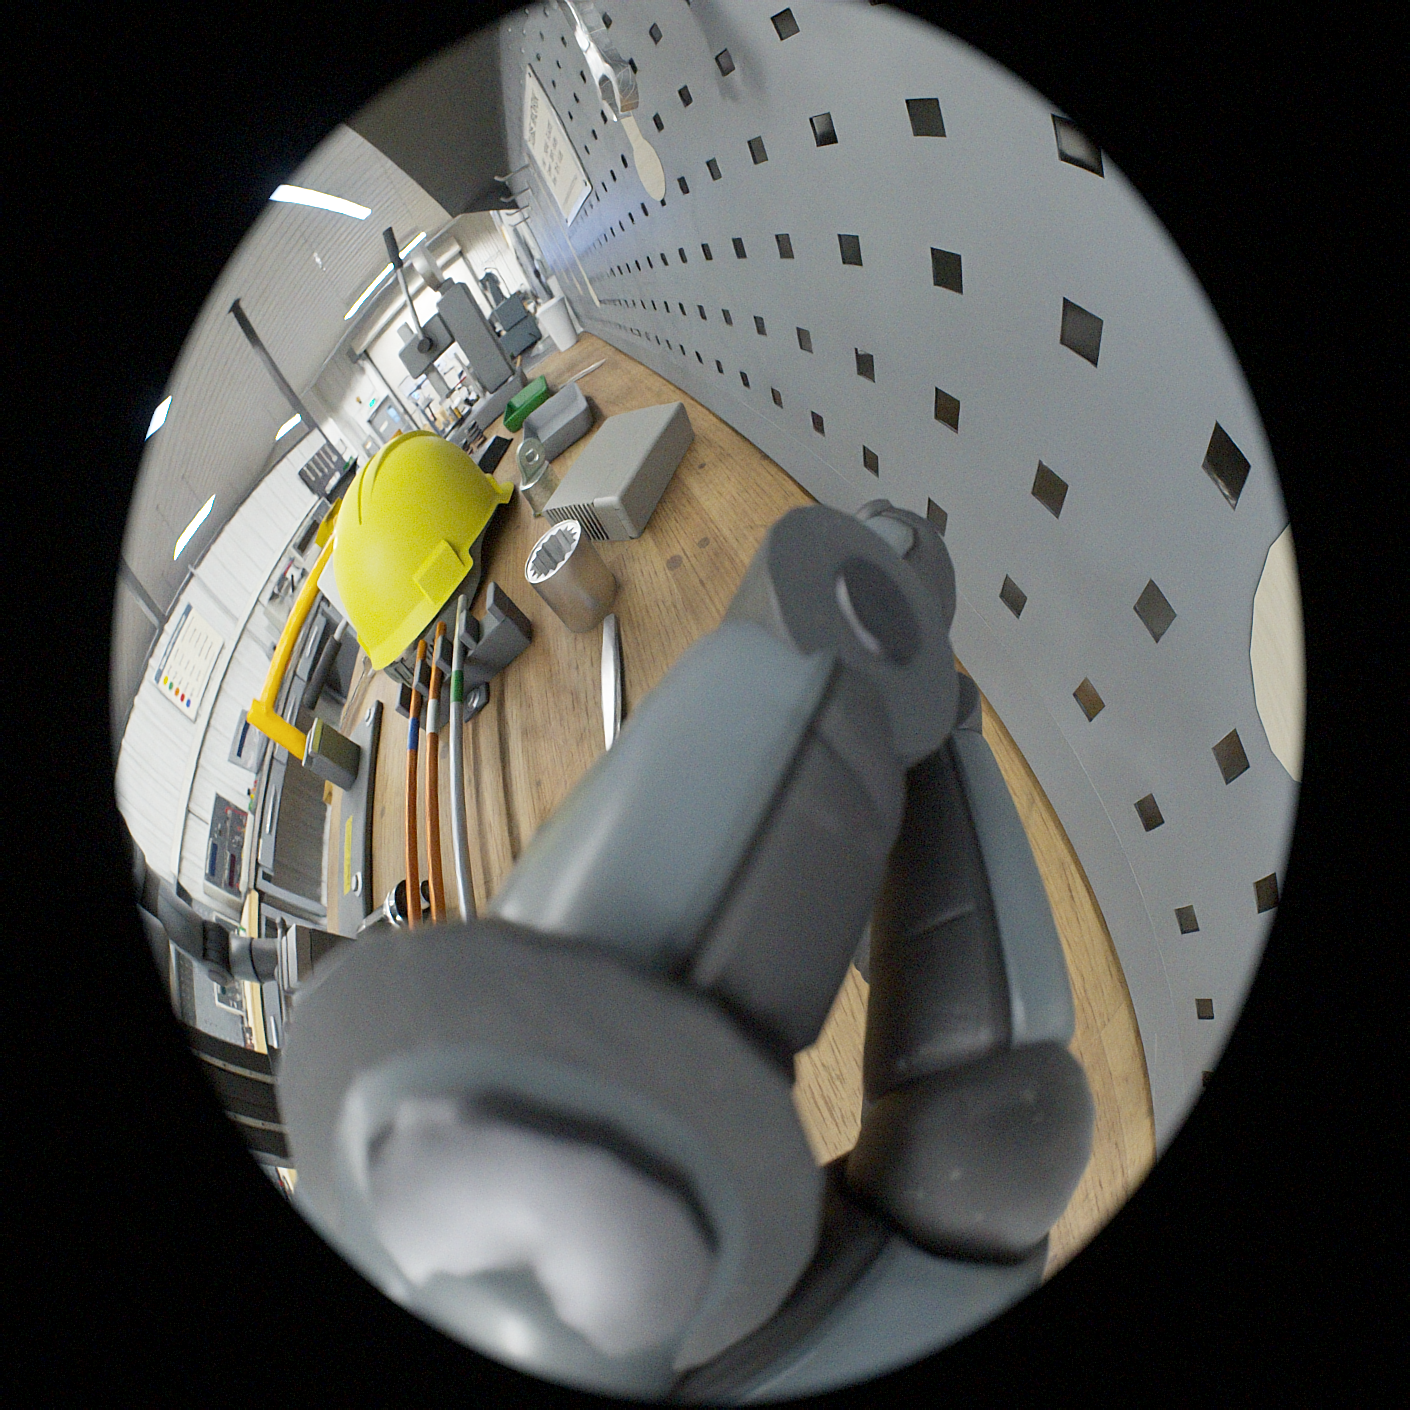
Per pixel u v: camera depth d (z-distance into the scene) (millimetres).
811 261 88
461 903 149
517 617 258
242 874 571
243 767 840
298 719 1608
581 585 224
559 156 152
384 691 357
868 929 70
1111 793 66
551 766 213
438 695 234
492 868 198
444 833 224
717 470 278
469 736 253
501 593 246
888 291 71
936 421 88
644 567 256
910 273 60
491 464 503
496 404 687
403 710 240
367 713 322
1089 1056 57
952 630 135
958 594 120
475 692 262
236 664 1058
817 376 132
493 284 2160
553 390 604
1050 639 80
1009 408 60
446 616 301
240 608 1130
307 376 3722
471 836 214
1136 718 52
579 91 65
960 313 55
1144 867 51
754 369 178
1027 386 50
